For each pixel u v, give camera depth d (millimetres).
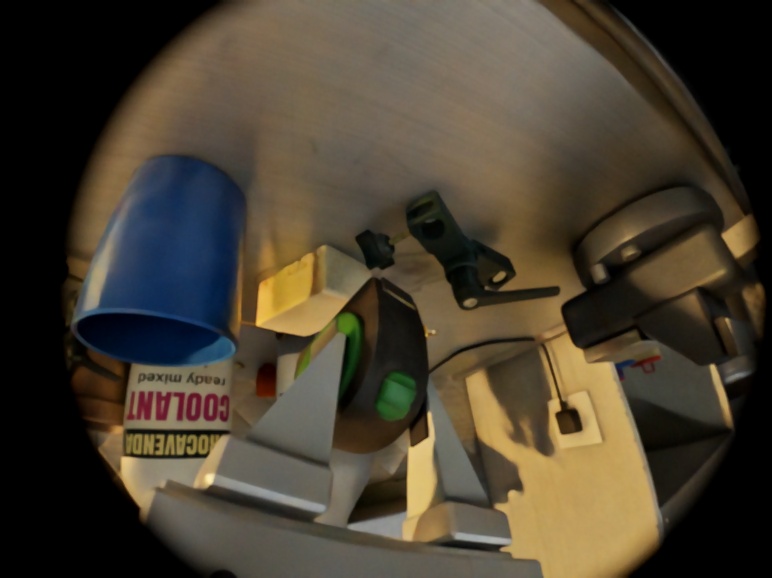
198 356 159
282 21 101
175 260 116
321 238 220
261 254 225
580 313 296
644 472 388
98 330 125
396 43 116
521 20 112
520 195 210
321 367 106
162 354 153
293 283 230
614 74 135
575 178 201
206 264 126
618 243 234
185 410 268
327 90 129
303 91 128
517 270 308
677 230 222
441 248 206
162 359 152
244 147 147
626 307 257
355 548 64
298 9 98
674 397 831
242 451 66
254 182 167
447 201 205
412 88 134
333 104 136
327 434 88
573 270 327
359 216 206
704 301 192
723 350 175
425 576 69
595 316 282
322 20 104
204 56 105
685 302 200
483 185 197
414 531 99
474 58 125
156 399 258
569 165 190
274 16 98
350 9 102
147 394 256
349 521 394
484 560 82
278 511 68
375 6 102
